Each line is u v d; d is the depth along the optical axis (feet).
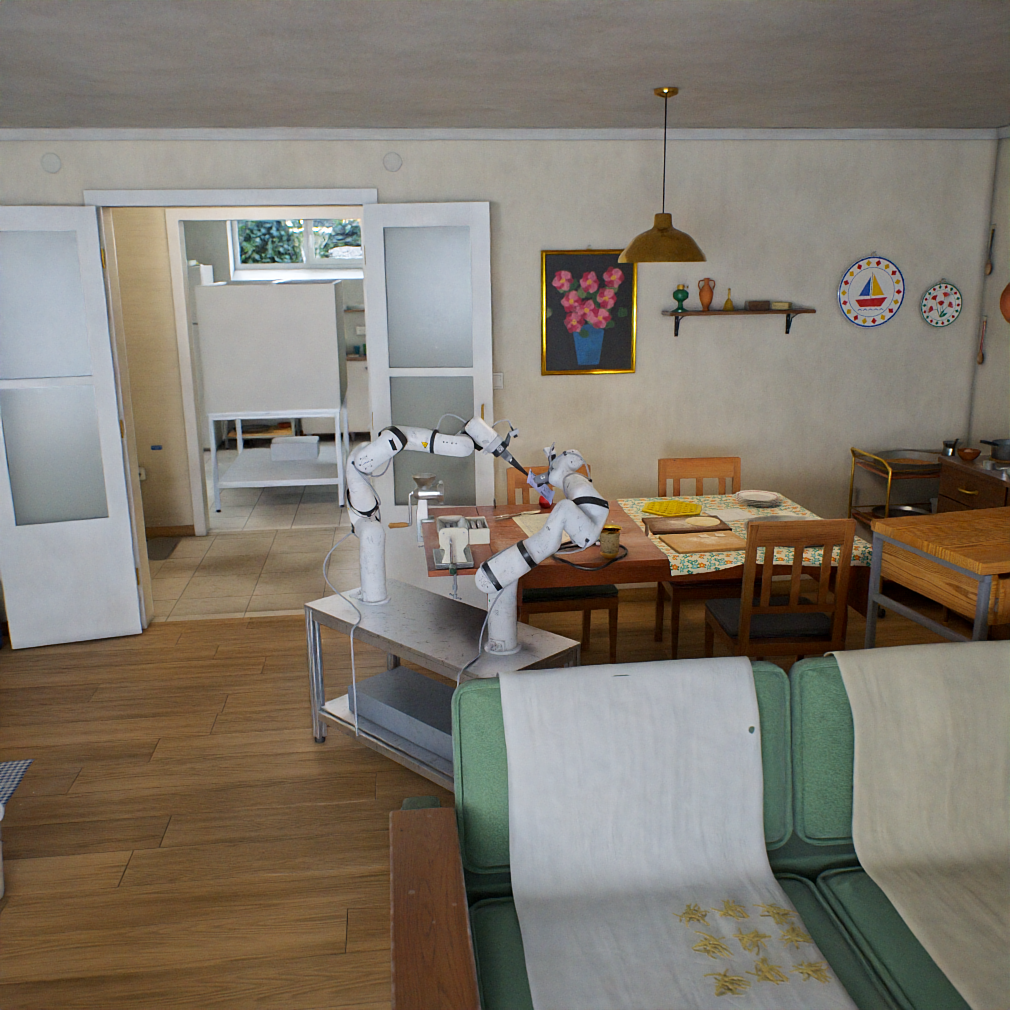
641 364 16.511
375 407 15.826
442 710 11.570
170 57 9.638
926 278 16.736
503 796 7.455
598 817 7.427
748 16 8.296
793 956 6.544
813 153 16.010
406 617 11.658
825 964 6.484
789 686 7.754
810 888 7.440
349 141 15.136
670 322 16.399
